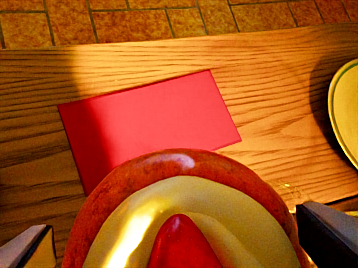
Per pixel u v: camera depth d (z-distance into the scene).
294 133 0.350
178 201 0.086
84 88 0.298
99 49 0.317
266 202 0.097
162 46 0.340
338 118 0.359
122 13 1.284
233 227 0.084
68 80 0.296
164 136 0.301
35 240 0.091
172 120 0.310
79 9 1.232
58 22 1.188
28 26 1.148
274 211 0.097
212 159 0.102
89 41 1.198
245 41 0.375
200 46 0.354
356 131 0.368
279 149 0.337
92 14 1.242
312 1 1.624
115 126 0.291
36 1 1.190
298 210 0.093
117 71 0.314
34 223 0.249
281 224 0.096
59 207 0.258
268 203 0.097
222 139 0.318
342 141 0.343
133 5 1.313
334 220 0.082
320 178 0.339
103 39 1.218
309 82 0.381
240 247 0.079
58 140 0.275
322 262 0.083
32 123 0.274
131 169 0.104
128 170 0.104
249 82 0.356
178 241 0.080
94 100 0.293
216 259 0.081
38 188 0.258
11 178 0.255
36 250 0.087
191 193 0.086
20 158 0.262
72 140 0.275
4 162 0.258
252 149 0.328
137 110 0.302
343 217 0.083
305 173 0.336
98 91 0.301
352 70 0.387
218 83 0.344
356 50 0.420
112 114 0.294
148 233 0.084
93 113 0.289
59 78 0.295
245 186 0.097
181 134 0.307
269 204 0.097
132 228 0.083
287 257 0.084
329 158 0.351
